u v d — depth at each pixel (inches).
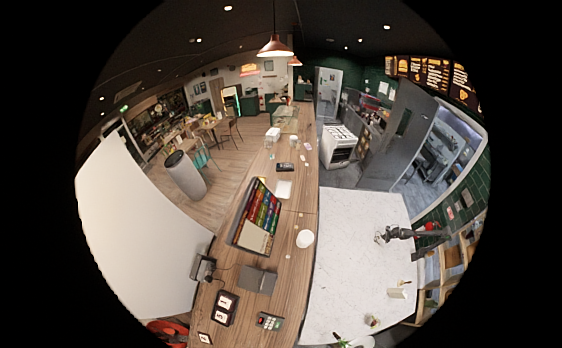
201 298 13.89
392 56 38.17
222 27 31.63
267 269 22.78
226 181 89.49
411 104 29.70
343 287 20.53
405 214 32.79
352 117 114.90
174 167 51.46
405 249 22.63
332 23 31.53
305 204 35.82
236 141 130.41
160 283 8.48
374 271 21.52
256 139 130.81
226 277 20.16
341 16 20.83
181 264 17.44
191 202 74.55
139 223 9.46
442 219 18.28
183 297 12.42
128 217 7.26
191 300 14.43
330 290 20.66
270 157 51.49
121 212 5.96
